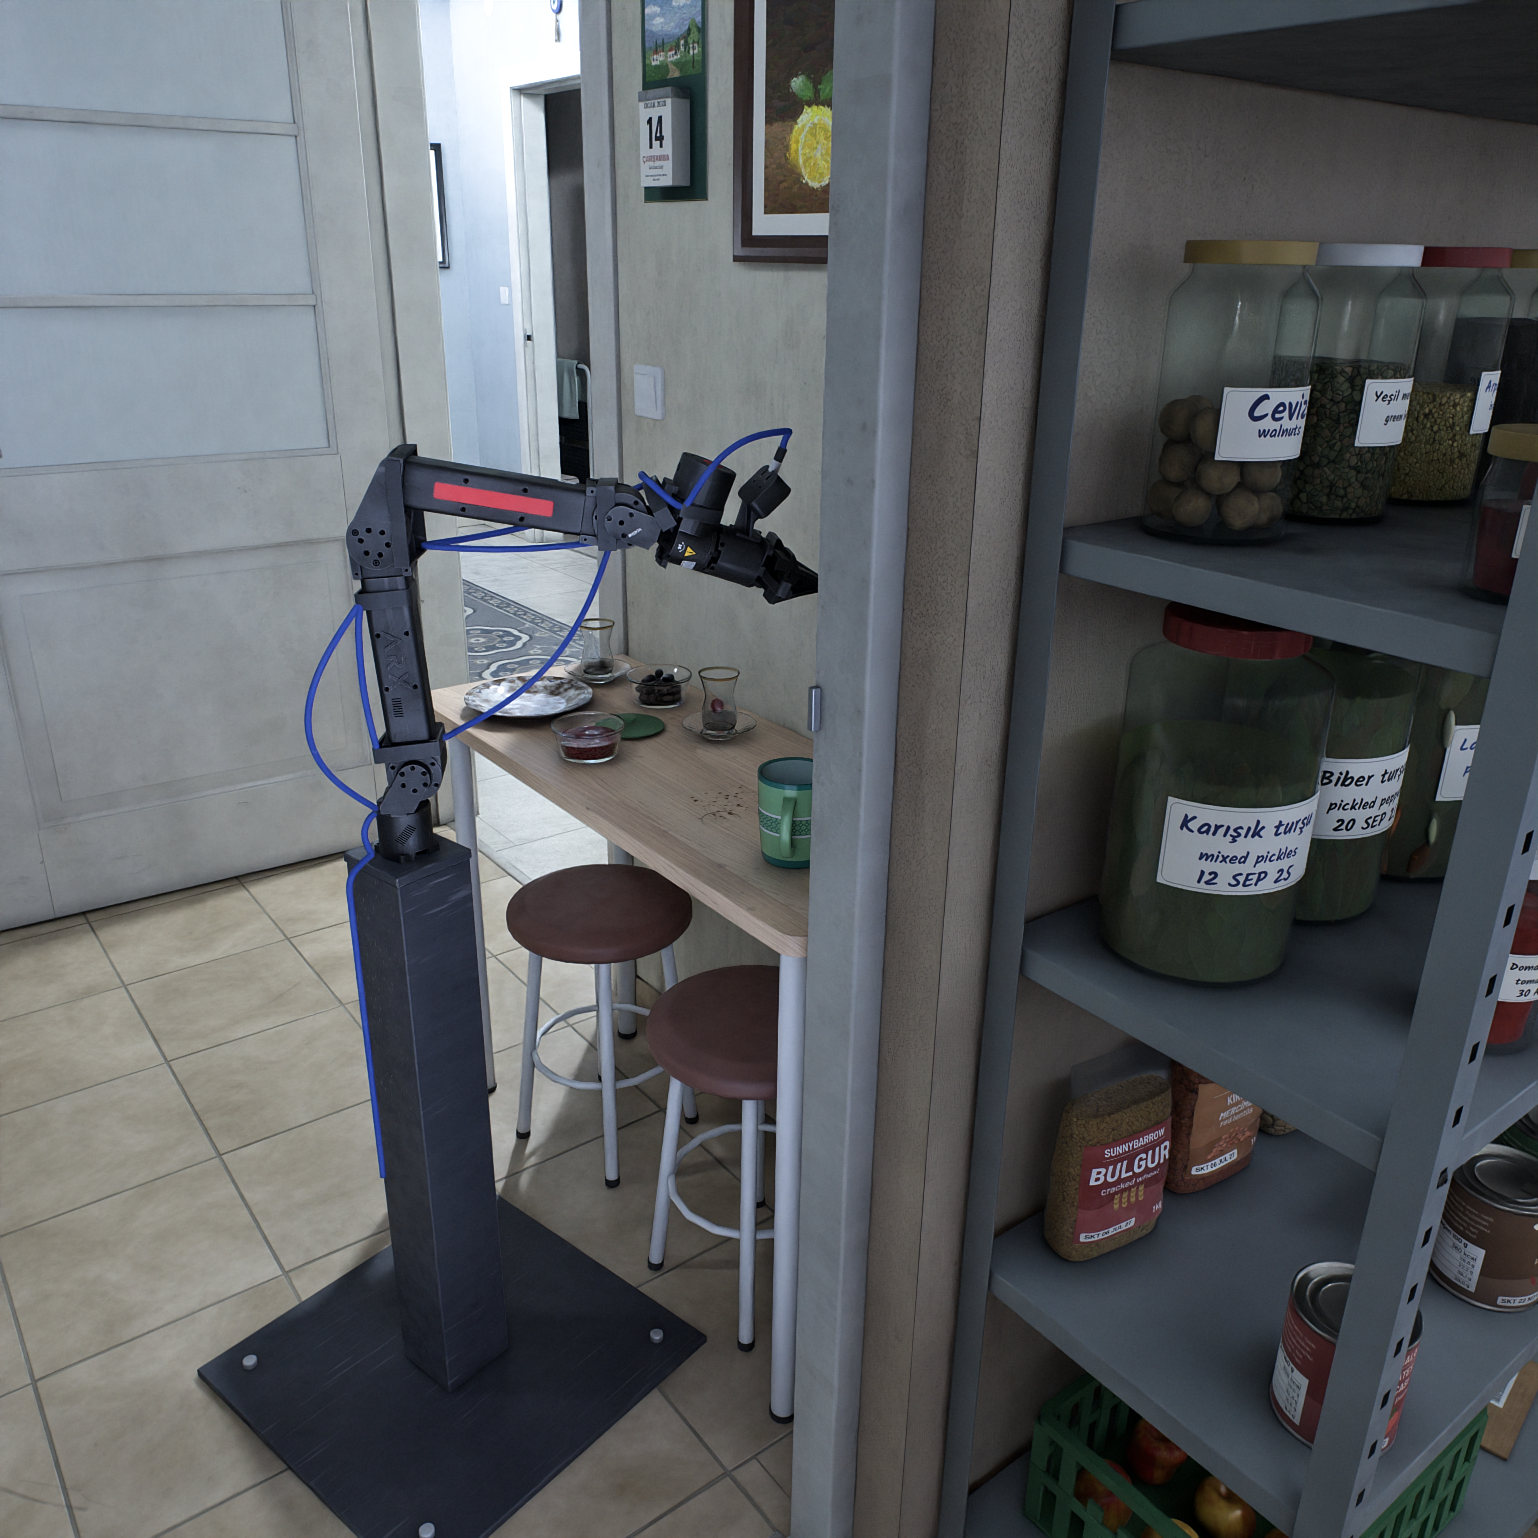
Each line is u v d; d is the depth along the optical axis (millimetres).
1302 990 1067
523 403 6476
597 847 3304
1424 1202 865
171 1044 2461
